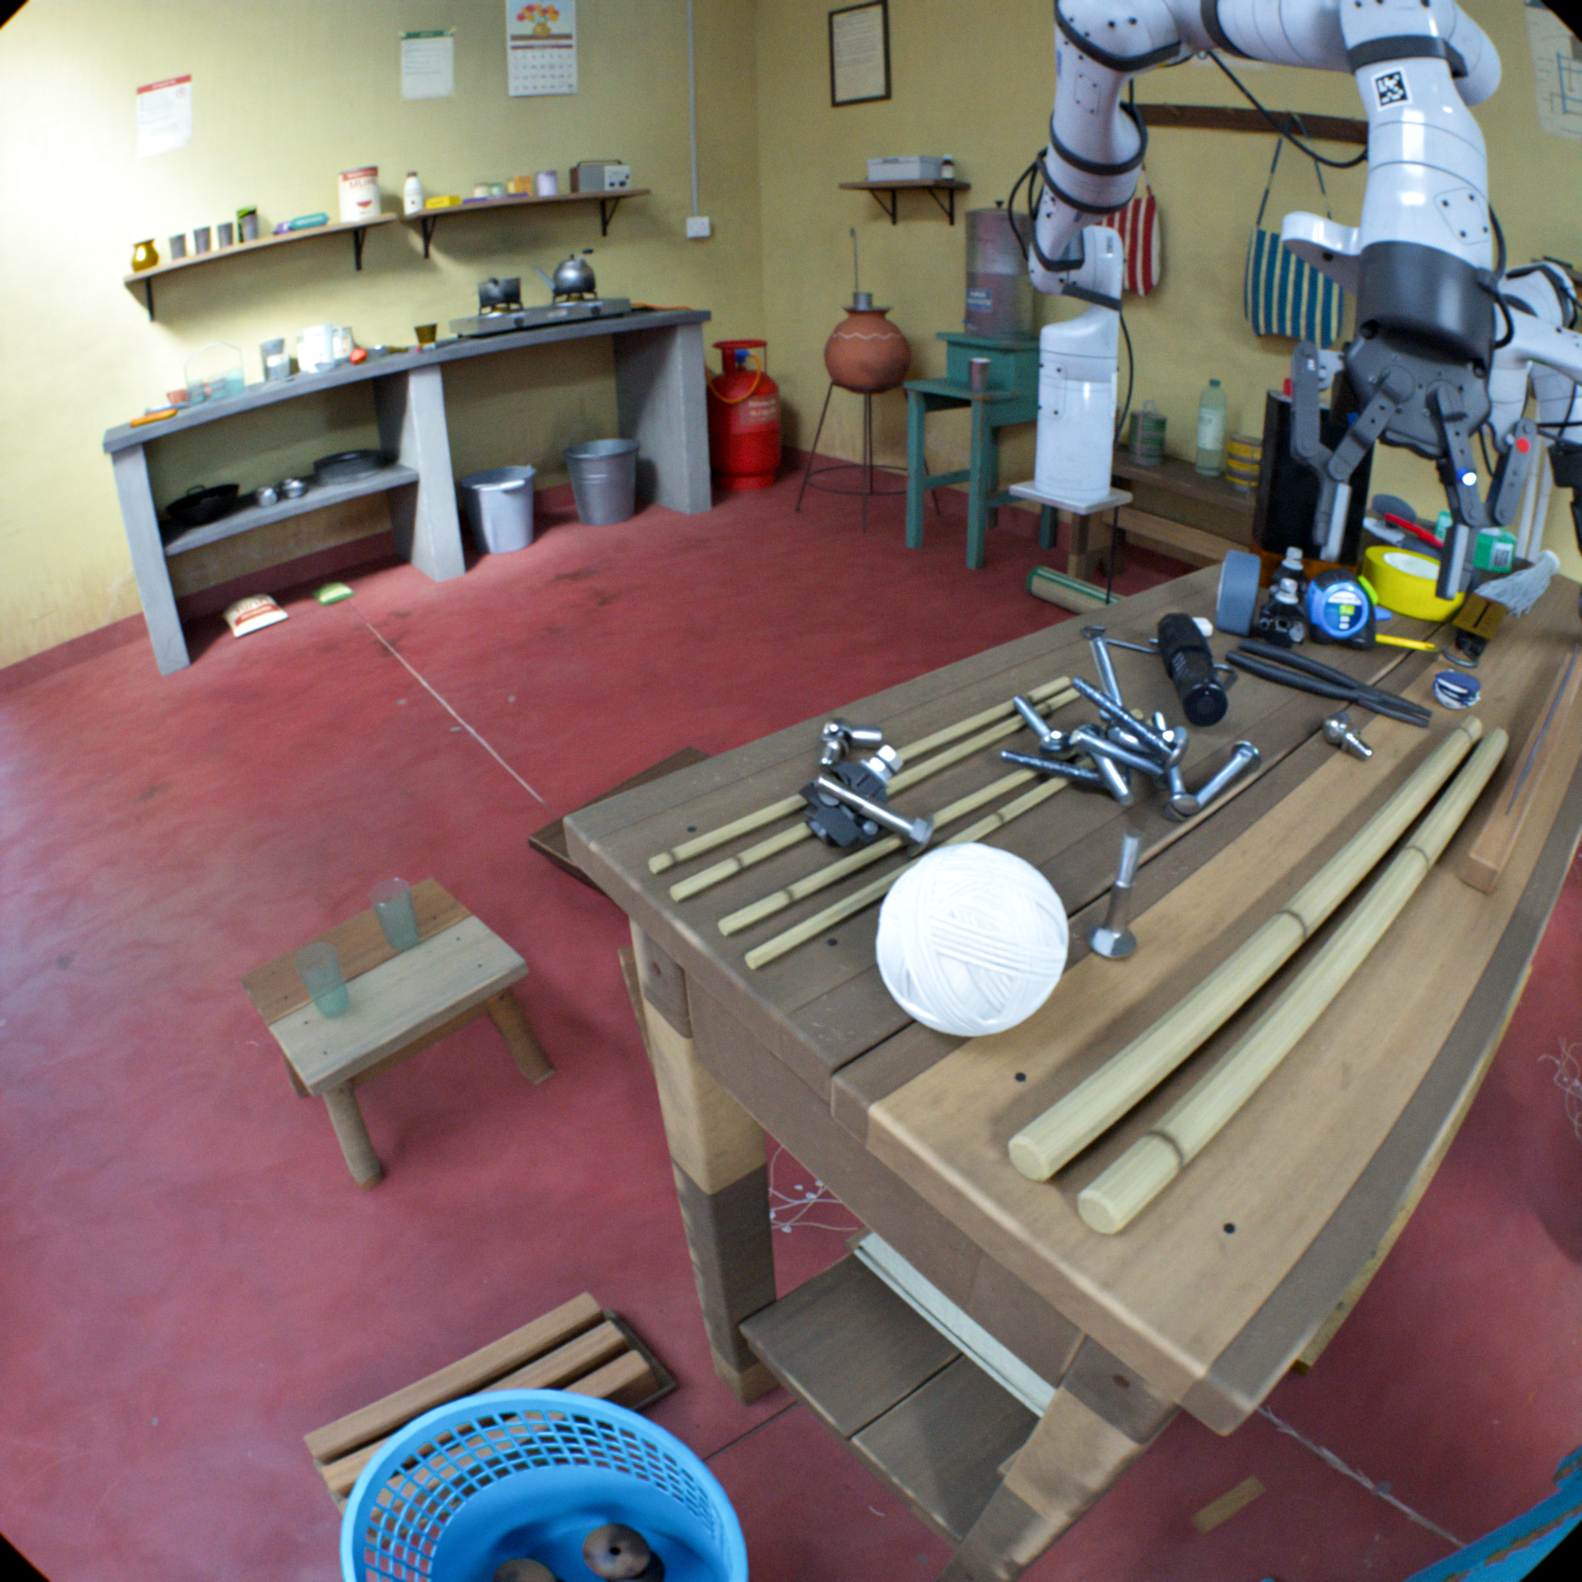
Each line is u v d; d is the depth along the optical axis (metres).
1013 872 0.372
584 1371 0.870
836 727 0.591
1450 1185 1.023
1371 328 0.368
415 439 2.898
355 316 2.990
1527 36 1.204
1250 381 2.440
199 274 2.536
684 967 0.477
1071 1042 0.391
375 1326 0.951
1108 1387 0.338
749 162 3.649
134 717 2.395
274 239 2.492
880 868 0.501
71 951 1.511
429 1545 0.710
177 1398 0.805
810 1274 1.046
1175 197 2.349
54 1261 0.930
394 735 2.218
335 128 2.573
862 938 0.455
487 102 2.864
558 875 1.737
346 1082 1.083
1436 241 0.320
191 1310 0.922
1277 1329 0.260
